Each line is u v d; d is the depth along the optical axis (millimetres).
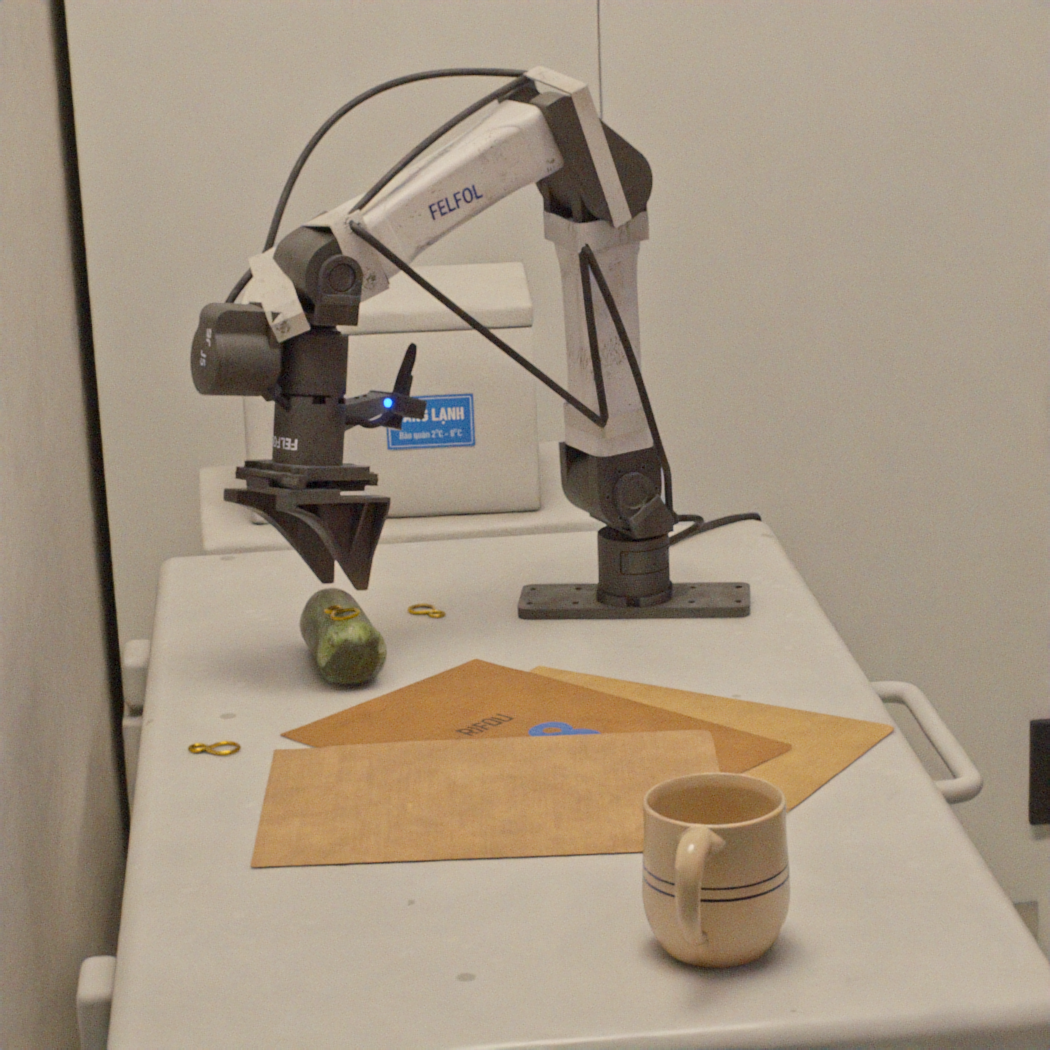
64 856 2630
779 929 1695
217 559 2556
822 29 3150
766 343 3249
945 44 3169
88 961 1792
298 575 2499
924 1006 1633
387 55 3109
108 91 3089
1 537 2256
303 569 2516
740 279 3224
